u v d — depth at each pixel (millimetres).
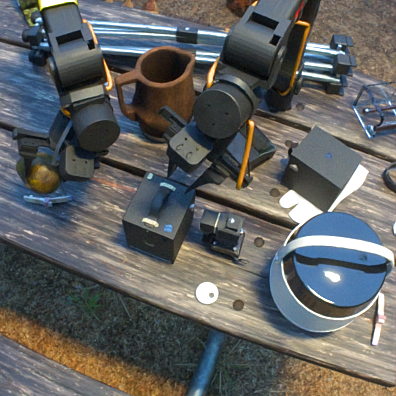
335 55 951
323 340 739
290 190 879
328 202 823
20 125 939
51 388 964
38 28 948
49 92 987
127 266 794
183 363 1427
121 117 957
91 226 829
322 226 660
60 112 654
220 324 749
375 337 732
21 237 811
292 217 851
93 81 614
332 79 978
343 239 595
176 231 707
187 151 549
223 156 637
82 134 590
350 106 1003
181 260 804
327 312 618
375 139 959
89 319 1442
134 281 781
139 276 786
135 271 790
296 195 874
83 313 1495
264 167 908
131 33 970
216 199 886
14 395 949
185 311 758
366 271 626
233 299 772
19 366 983
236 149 860
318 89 1023
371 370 713
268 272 799
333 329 685
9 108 962
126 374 1401
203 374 1357
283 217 856
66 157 623
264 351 1455
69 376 981
